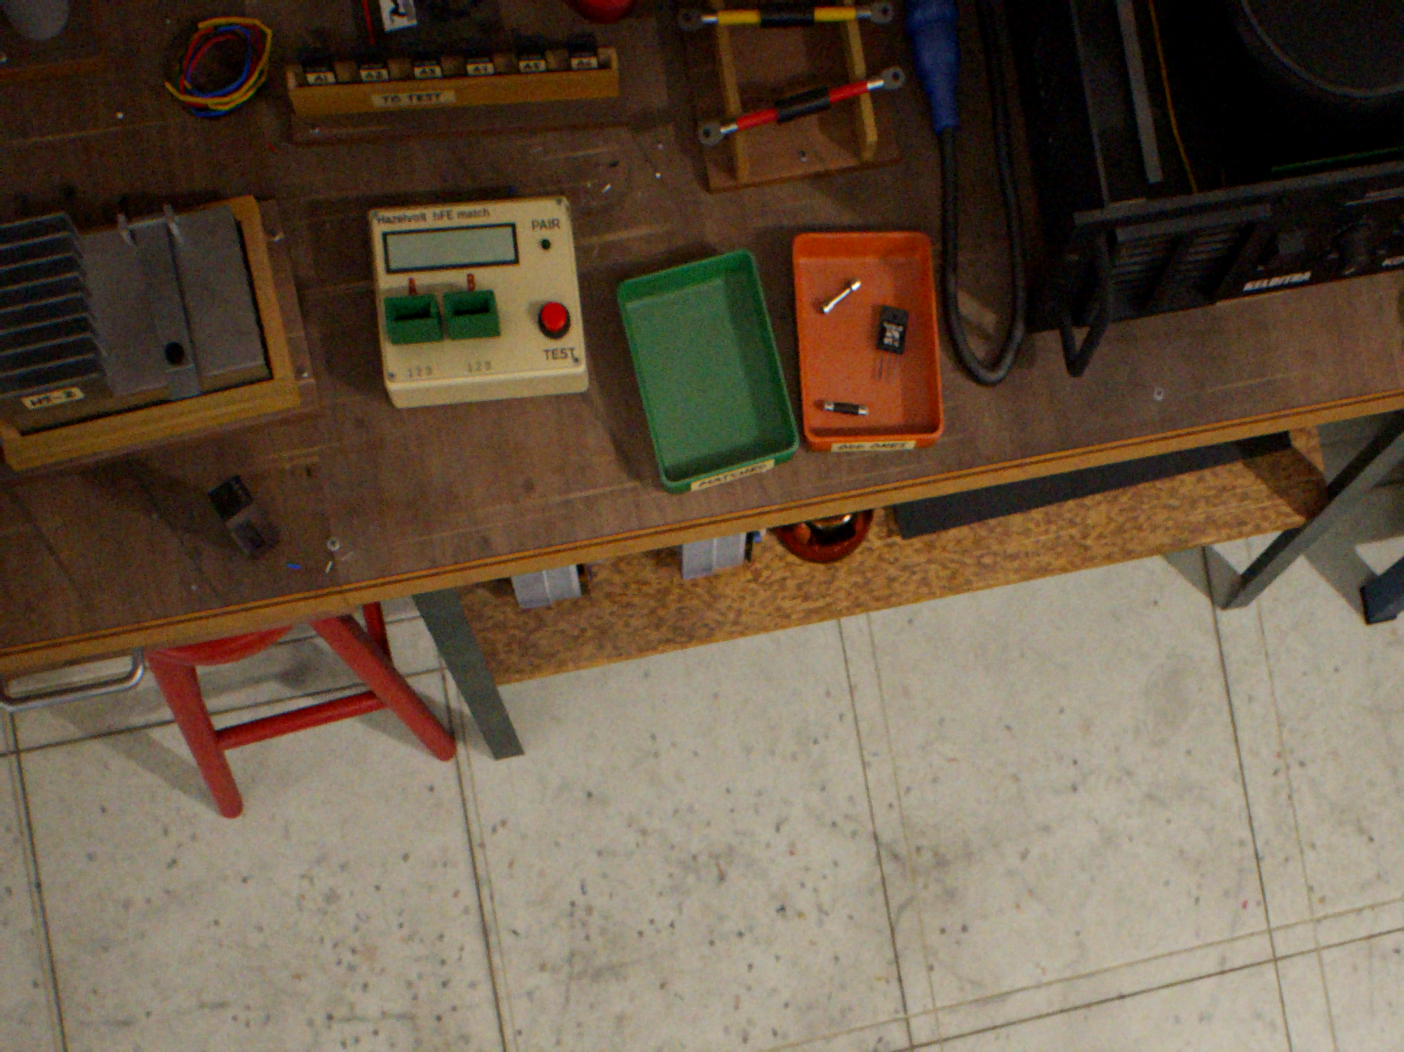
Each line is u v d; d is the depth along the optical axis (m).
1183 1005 1.961
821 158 1.123
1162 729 1.973
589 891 1.862
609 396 1.102
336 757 1.826
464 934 1.839
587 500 1.096
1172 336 1.164
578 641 1.591
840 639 1.918
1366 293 1.188
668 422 1.104
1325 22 1.068
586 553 1.103
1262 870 1.984
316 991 1.812
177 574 1.055
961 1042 1.919
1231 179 1.166
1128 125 1.156
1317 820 1.997
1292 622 2.004
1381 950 2.003
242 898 1.804
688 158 1.117
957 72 1.124
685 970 1.874
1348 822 2.003
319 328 1.075
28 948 1.769
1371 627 2.019
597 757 1.870
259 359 1.022
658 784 1.879
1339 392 1.181
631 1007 1.863
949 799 1.930
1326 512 1.678
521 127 1.094
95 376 0.982
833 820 1.907
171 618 1.053
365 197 1.083
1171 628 1.980
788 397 1.095
